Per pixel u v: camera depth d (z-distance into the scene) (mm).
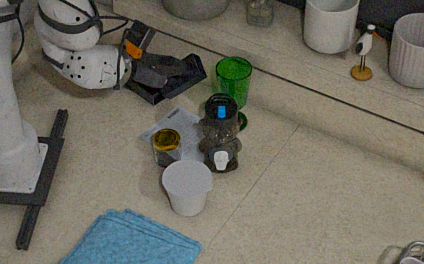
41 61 1968
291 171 1722
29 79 1924
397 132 1686
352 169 1725
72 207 1657
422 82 1655
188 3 1794
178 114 1841
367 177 1710
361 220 1632
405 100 1649
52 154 1722
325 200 1667
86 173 1721
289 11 1851
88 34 1456
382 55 1745
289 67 1721
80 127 1814
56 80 1921
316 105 1760
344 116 1737
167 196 1676
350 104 1715
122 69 1559
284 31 1802
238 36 1790
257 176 1713
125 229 1598
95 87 1532
